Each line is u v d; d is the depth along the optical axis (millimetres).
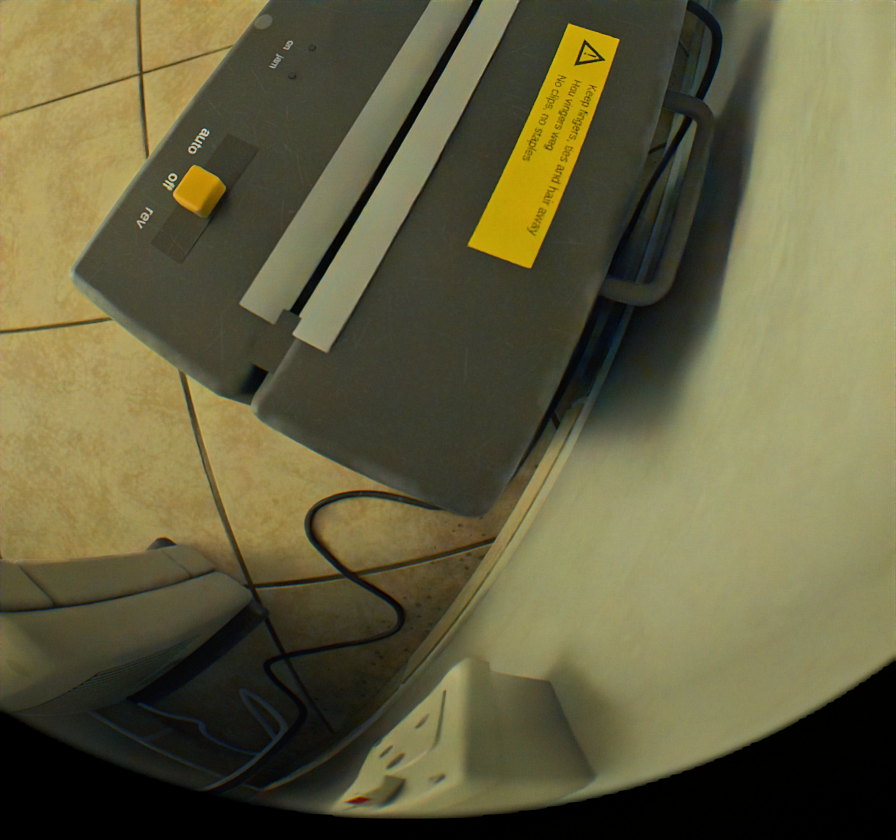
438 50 292
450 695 76
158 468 420
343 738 148
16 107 734
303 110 275
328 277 222
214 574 306
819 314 118
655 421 213
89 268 224
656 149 630
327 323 207
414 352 198
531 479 404
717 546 86
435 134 260
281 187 249
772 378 125
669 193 506
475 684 79
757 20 366
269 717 191
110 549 341
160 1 847
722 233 268
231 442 447
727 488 106
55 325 526
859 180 129
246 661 257
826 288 121
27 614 105
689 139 523
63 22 838
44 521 349
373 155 257
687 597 76
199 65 763
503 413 178
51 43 811
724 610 58
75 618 130
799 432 91
